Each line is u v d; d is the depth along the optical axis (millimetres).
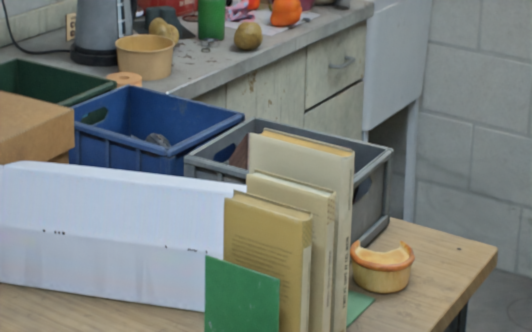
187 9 3146
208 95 2656
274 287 1371
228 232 1433
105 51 2624
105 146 1922
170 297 1615
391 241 1870
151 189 1605
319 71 3178
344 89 3381
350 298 1665
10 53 2712
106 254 1618
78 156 1966
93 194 1619
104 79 2209
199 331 1562
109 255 1618
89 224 1618
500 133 3935
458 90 3993
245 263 1428
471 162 4026
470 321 3675
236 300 1409
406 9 3691
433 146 4097
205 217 1589
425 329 1589
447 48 3982
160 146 1858
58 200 1628
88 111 2074
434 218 4159
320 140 1953
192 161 1813
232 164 1855
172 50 2569
